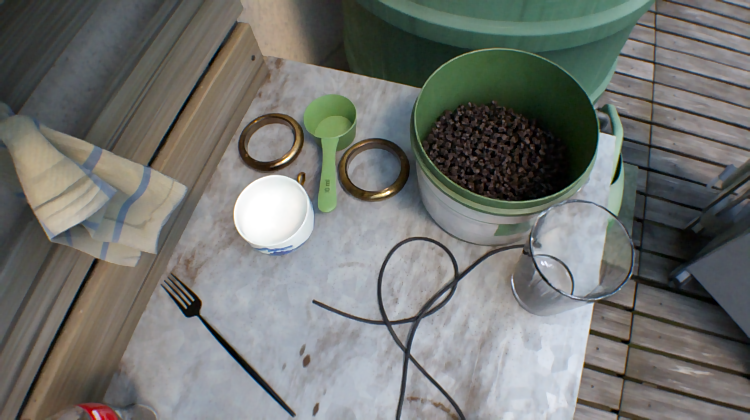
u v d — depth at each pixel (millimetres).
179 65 442
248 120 593
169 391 454
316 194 541
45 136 242
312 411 439
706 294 1284
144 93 406
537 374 442
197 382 456
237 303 490
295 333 474
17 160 219
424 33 592
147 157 434
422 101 451
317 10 913
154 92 419
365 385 447
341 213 528
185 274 507
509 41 563
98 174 286
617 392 1190
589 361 1232
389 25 635
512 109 528
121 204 321
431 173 411
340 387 448
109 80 376
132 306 468
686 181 1444
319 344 467
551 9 525
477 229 453
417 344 461
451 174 513
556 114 482
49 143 233
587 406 1182
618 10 552
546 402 430
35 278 336
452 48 609
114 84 373
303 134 567
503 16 539
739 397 1153
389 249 507
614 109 1131
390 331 462
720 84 1604
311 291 492
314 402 443
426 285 487
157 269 496
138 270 464
